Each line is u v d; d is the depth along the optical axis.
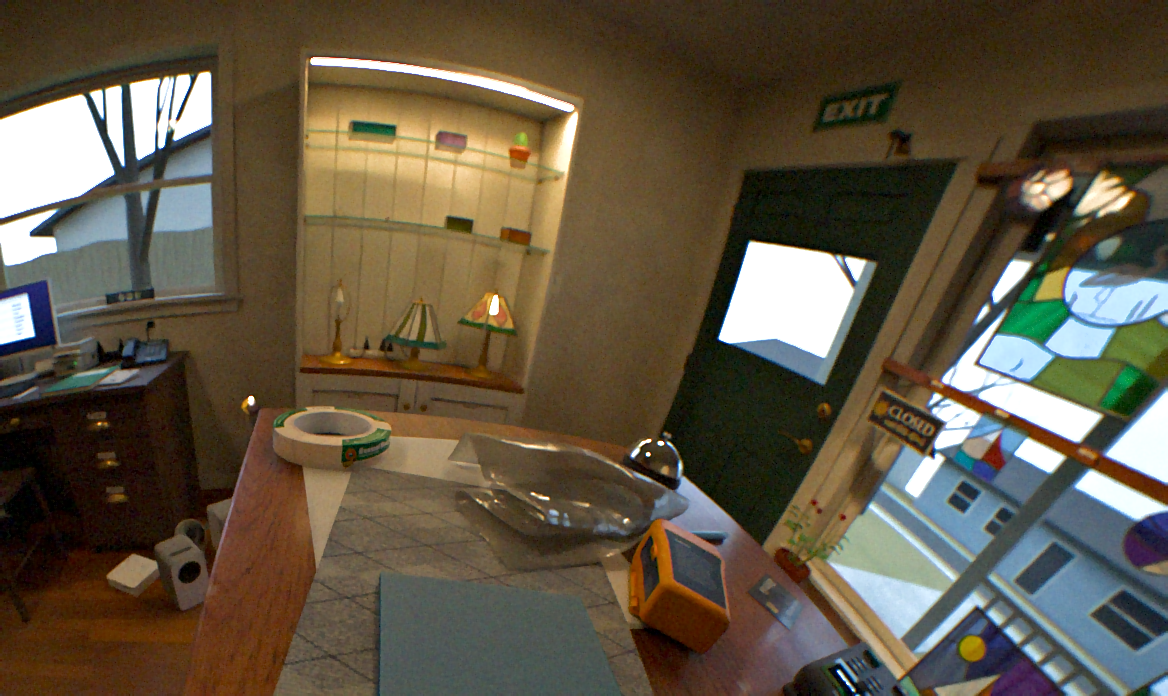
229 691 0.201
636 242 1.185
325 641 0.219
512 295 1.454
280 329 1.635
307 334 1.633
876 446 0.680
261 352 1.710
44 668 1.336
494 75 0.666
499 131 0.939
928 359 0.421
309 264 1.408
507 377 1.643
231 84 0.844
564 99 0.682
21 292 1.252
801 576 0.900
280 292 1.514
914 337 0.415
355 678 0.203
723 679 0.209
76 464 1.452
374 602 0.241
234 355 1.715
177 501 1.778
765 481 1.159
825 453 0.848
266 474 0.360
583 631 0.222
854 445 0.724
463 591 0.242
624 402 1.777
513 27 0.610
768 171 0.631
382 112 0.933
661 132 0.784
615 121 0.809
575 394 1.785
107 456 1.440
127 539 1.724
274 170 1.130
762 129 0.552
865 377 0.617
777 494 1.106
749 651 0.227
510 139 0.957
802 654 0.226
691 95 0.620
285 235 1.334
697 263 1.172
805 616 0.262
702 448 1.483
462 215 1.225
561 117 0.784
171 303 1.508
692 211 1.000
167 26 0.638
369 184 1.158
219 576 0.260
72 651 1.395
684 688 0.205
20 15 0.480
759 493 1.199
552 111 0.779
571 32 0.575
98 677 1.322
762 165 0.634
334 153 1.066
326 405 1.627
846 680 0.165
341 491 0.340
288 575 0.262
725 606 0.198
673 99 0.660
